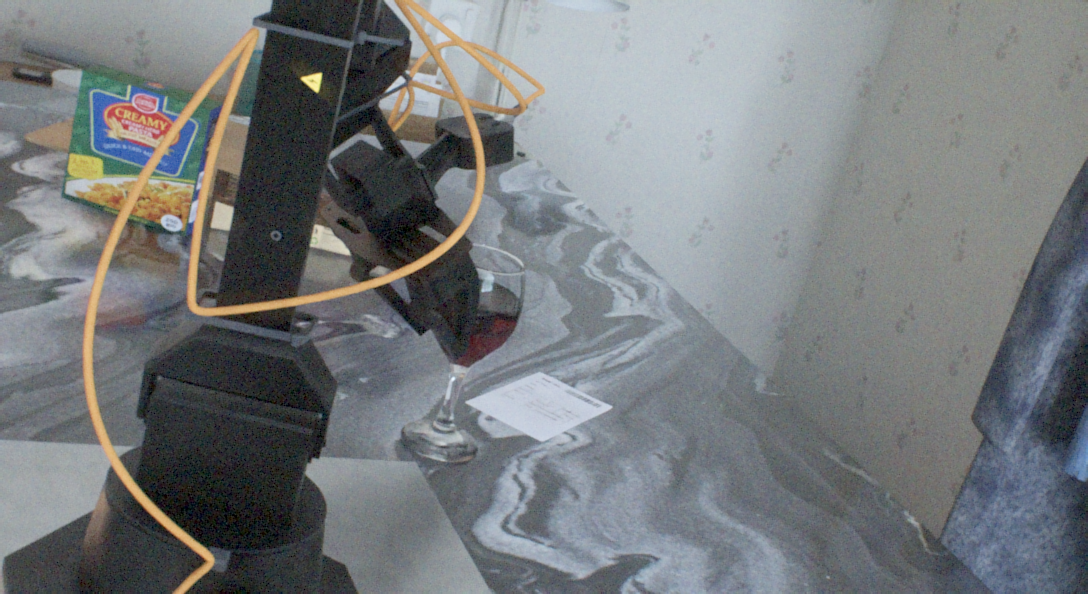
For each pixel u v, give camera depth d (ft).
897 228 9.639
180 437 2.796
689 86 9.591
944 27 9.432
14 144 5.313
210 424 2.788
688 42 9.465
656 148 9.690
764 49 9.667
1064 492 6.309
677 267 10.104
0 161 5.125
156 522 2.741
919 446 9.220
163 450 2.804
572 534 3.779
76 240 4.672
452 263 3.511
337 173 3.560
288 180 2.572
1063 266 5.879
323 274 4.945
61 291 4.306
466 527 3.674
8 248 4.484
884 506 4.418
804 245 10.381
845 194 10.180
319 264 5.018
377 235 3.658
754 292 10.397
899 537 4.253
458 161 3.672
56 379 3.821
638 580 3.655
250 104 8.453
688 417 4.645
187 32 8.401
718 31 9.505
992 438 6.171
